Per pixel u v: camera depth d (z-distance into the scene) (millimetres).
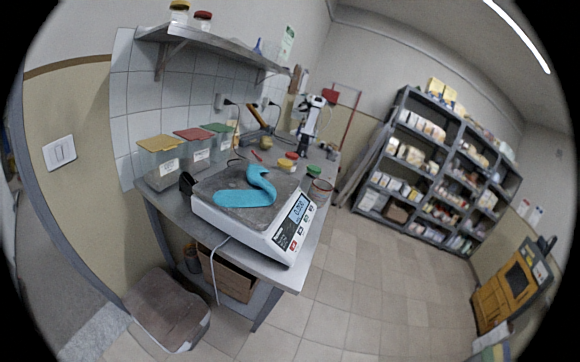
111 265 433
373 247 1803
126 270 524
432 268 1602
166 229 774
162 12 270
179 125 636
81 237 288
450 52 1198
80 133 236
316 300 1125
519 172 992
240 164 587
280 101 1521
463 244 1886
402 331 877
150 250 681
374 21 1486
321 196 609
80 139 242
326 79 2138
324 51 1961
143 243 625
